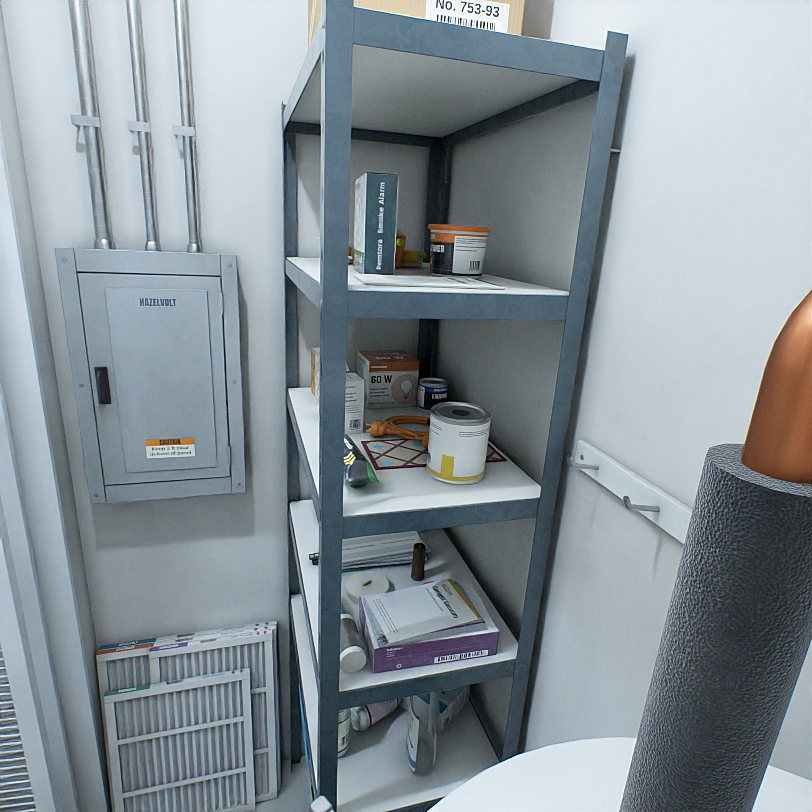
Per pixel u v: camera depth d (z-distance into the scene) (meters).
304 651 1.435
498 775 0.381
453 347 1.404
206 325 1.267
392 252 0.917
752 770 0.184
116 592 1.520
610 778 0.378
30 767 1.320
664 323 0.697
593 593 0.864
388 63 0.779
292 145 1.276
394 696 0.961
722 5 0.598
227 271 1.249
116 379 1.249
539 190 0.975
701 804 0.190
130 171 1.220
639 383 0.745
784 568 0.160
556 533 0.962
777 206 0.545
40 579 1.328
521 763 0.391
